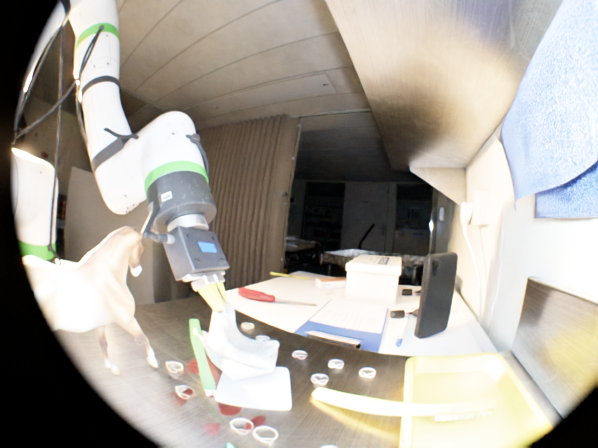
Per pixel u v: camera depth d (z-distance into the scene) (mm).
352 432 82
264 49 1124
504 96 271
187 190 217
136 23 665
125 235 119
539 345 112
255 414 88
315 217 8326
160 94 1521
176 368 107
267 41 1058
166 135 232
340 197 8202
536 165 128
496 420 56
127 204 232
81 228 629
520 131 157
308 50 1143
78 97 158
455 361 165
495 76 234
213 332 167
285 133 1960
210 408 76
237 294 440
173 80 1340
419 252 4037
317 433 78
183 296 1359
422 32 196
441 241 1119
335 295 557
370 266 537
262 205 1786
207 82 1431
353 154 3018
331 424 91
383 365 194
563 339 80
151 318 172
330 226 7561
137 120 2058
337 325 359
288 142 1953
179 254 181
